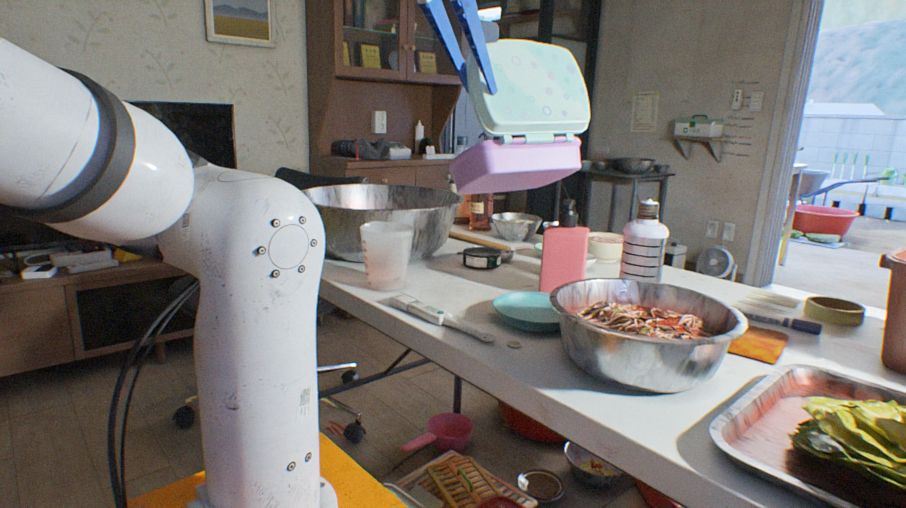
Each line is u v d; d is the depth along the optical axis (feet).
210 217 1.258
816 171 20.160
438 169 9.808
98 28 7.240
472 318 2.968
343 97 9.669
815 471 1.744
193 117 7.683
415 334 2.836
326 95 8.786
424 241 3.924
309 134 9.417
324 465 1.893
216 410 1.384
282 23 8.769
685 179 12.700
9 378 7.022
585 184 14.838
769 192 11.372
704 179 12.364
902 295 2.404
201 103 7.703
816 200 23.253
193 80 8.107
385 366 7.713
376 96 10.092
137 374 1.652
